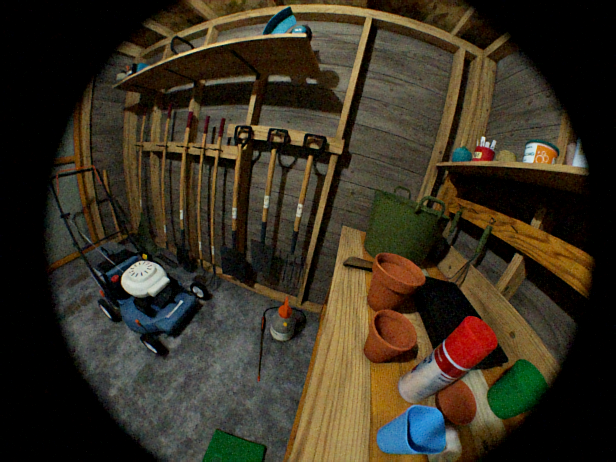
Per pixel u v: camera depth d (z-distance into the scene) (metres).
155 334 0.775
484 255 0.587
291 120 0.956
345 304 0.444
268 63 0.651
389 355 0.259
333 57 0.747
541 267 0.295
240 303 1.298
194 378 0.662
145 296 0.727
